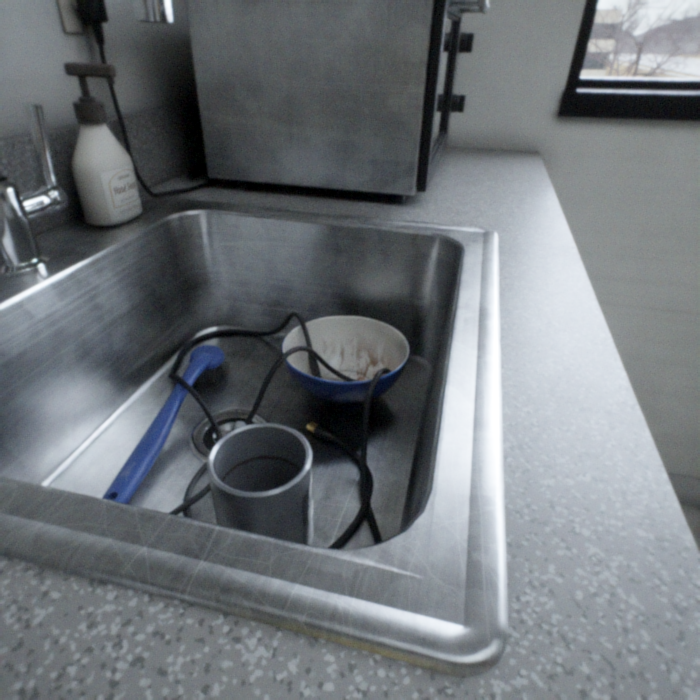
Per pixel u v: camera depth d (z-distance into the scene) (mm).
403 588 217
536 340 402
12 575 222
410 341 685
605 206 1094
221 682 187
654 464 287
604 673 193
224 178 754
